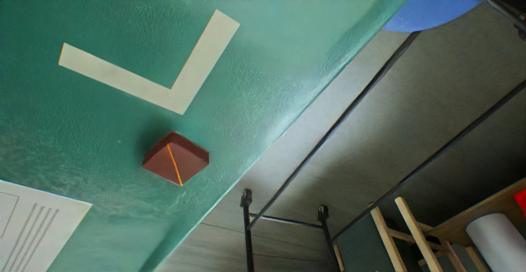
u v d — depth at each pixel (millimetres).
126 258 264
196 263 1993
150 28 127
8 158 167
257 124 172
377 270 1623
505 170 1665
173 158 169
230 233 1771
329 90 1120
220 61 141
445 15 467
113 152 173
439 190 1726
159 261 275
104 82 141
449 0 451
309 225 1549
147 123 162
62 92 142
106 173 185
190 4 122
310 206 1672
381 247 1657
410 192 1701
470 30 1017
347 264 1801
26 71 133
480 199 1864
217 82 149
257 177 1431
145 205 213
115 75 139
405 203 1672
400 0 132
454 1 453
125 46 131
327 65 150
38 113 149
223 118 166
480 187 1761
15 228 209
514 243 1443
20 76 134
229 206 1572
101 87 143
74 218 210
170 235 246
